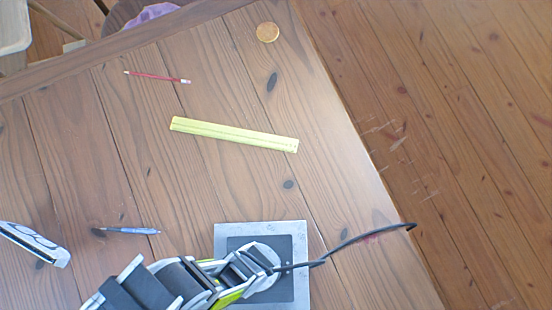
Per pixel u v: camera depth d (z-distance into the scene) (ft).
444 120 5.500
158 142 2.915
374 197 2.766
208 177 2.840
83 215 2.808
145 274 1.115
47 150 2.932
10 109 3.018
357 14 5.934
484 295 4.949
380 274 2.644
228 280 2.054
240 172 2.842
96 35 6.004
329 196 2.778
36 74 3.080
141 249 2.738
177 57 3.074
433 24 5.851
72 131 2.960
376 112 5.561
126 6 4.351
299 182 2.809
